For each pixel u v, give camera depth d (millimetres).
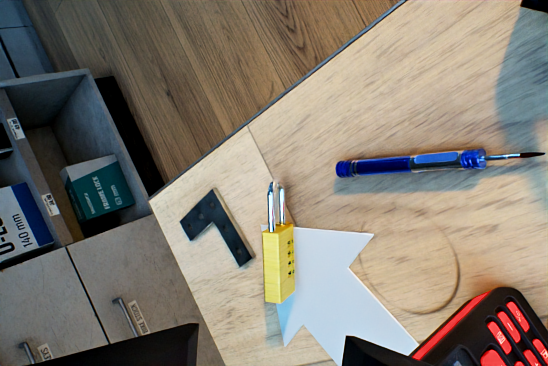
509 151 267
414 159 293
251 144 386
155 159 1632
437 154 285
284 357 426
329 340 385
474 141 277
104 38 1640
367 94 312
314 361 404
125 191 1568
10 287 1238
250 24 1237
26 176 1407
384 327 348
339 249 356
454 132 283
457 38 269
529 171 263
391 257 331
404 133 303
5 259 1313
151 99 1565
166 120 1544
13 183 1478
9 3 1889
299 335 407
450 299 311
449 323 268
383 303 345
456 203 293
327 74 326
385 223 327
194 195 447
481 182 280
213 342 1489
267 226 397
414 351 254
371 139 318
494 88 263
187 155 1523
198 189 441
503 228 279
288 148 364
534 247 271
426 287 320
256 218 404
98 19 1635
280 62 1208
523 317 274
